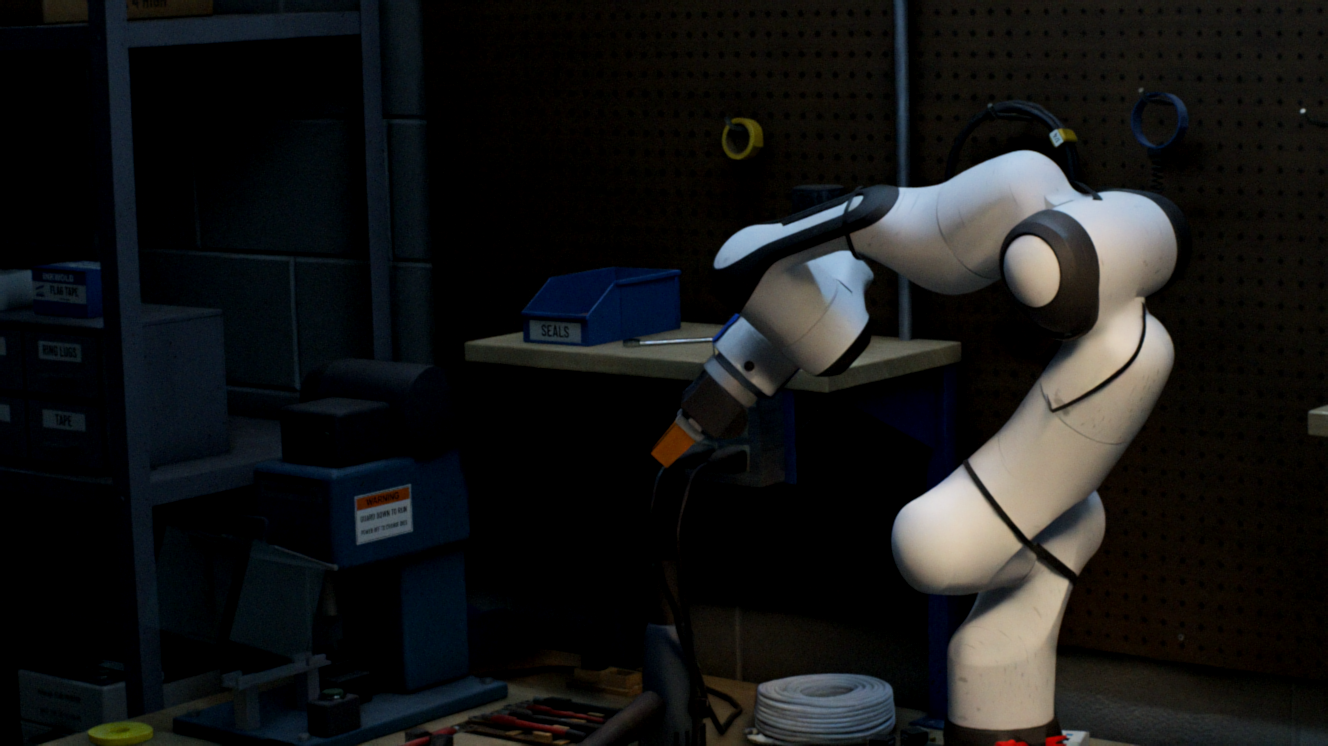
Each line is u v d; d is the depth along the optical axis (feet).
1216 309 10.606
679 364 11.040
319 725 11.281
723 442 10.768
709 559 12.287
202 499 14.411
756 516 12.097
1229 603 10.733
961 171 11.230
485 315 12.913
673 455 10.185
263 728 11.438
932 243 9.217
